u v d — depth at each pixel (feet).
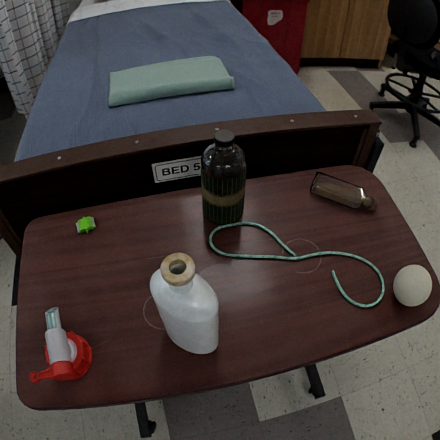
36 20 4.759
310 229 2.036
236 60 3.639
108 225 2.040
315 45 7.522
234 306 1.736
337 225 2.056
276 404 3.486
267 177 2.294
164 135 2.163
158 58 3.700
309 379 3.424
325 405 3.452
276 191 2.218
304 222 2.067
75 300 1.730
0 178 1.948
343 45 7.622
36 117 3.022
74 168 2.077
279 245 1.965
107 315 1.687
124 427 3.276
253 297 1.767
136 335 1.627
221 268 1.872
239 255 1.902
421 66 5.231
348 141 2.465
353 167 2.379
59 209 2.319
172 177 2.354
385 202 2.179
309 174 2.320
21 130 6.561
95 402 1.403
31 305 1.693
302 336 1.632
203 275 1.844
